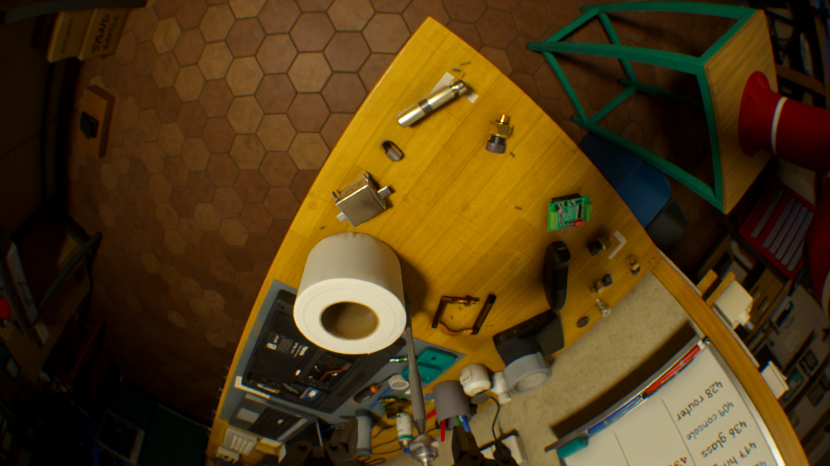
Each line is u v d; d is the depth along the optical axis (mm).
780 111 272
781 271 1159
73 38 372
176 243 1245
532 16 963
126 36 667
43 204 734
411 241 468
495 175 429
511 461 143
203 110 966
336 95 1049
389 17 923
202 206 1176
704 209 1651
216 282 1405
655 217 1075
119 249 1189
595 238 521
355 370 580
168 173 1058
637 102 1191
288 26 875
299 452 134
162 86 856
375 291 371
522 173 433
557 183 449
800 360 828
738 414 266
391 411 687
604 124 1240
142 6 609
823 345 686
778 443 153
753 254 1374
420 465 884
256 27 848
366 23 924
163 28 724
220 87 935
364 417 706
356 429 185
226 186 1154
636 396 442
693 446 311
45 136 593
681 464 308
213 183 1135
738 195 487
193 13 739
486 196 445
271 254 1365
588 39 1022
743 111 356
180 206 1152
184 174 1081
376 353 556
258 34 865
